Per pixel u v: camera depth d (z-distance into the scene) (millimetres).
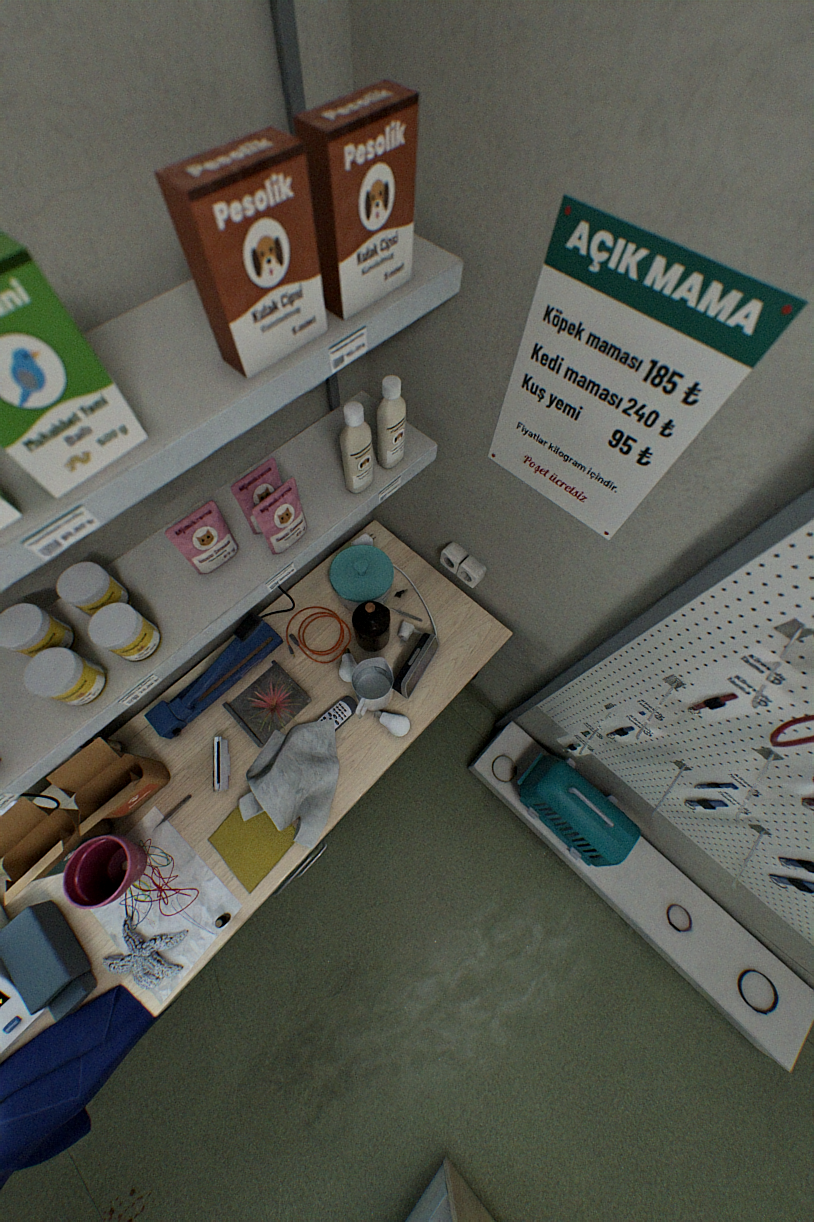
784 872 859
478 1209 1309
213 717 1179
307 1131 1421
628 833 1419
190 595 772
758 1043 1429
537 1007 1554
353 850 1755
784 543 564
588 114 452
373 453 911
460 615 1308
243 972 1591
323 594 1334
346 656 1215
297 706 1189
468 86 509
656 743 1106
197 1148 1403
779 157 383
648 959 1613
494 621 1300
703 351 515
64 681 620
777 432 517
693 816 1221
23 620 658
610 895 1576
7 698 694
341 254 490
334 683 1219
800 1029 1425
